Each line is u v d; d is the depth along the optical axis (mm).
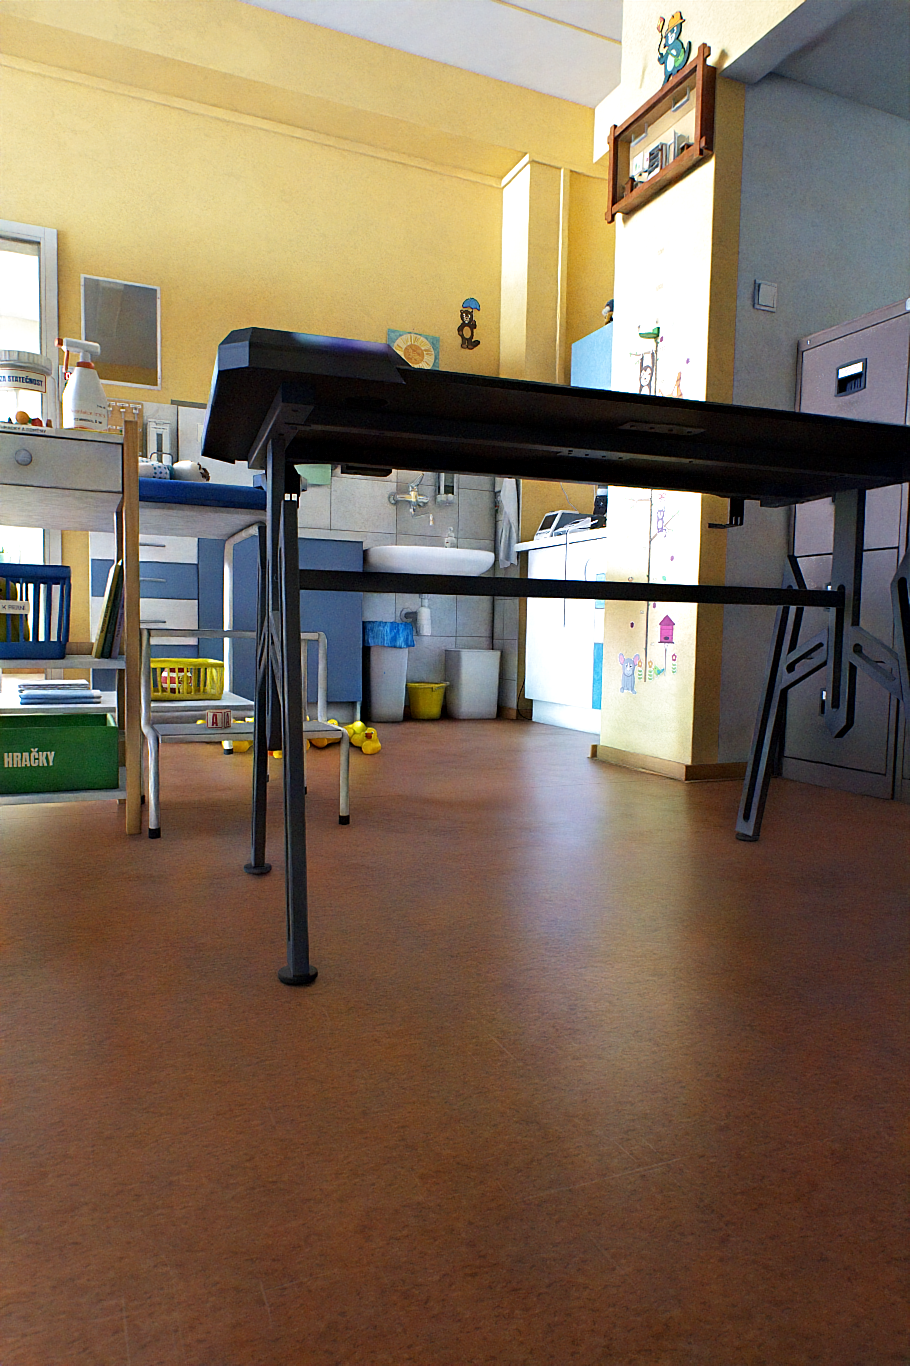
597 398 1095
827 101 2628
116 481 1749
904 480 1454
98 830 1840
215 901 1377
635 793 2394
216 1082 828
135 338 3828
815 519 2578
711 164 2494
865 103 2679
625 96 2868
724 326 2541
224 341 978
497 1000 1026
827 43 2412
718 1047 919
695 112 2450
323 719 2093
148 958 1135
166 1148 722
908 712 1449
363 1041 917
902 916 1368
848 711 1583
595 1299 567
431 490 4435
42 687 2521
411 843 1779
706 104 2460
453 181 4368
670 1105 803
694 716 2604
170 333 3896
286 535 1121
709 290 2512
